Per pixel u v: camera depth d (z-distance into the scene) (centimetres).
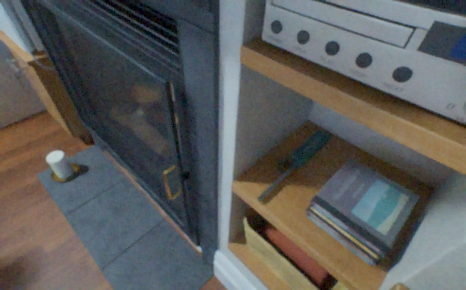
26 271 101.3
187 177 68.5
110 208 118.3
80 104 106.1
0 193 123.5
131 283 98.1
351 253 46.9
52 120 157.0
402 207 46.6
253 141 53.6
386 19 25.8
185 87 50.6
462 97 22.7
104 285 98.1
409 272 35.5
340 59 28.1
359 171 51.7
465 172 23.8
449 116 24.0
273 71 32.9
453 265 29.8
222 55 38.7
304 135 66.7
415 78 24.3
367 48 25.7
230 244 78.1
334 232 46.8
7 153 139.4
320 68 31.1
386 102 26.9
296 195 54.6
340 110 29.1
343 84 28.9
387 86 26.2
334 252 46.9
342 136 66.1
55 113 134.6
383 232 43.4
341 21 26.1
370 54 25.8
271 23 31.5
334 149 63.7
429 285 33.5
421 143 25.0
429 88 23.9
